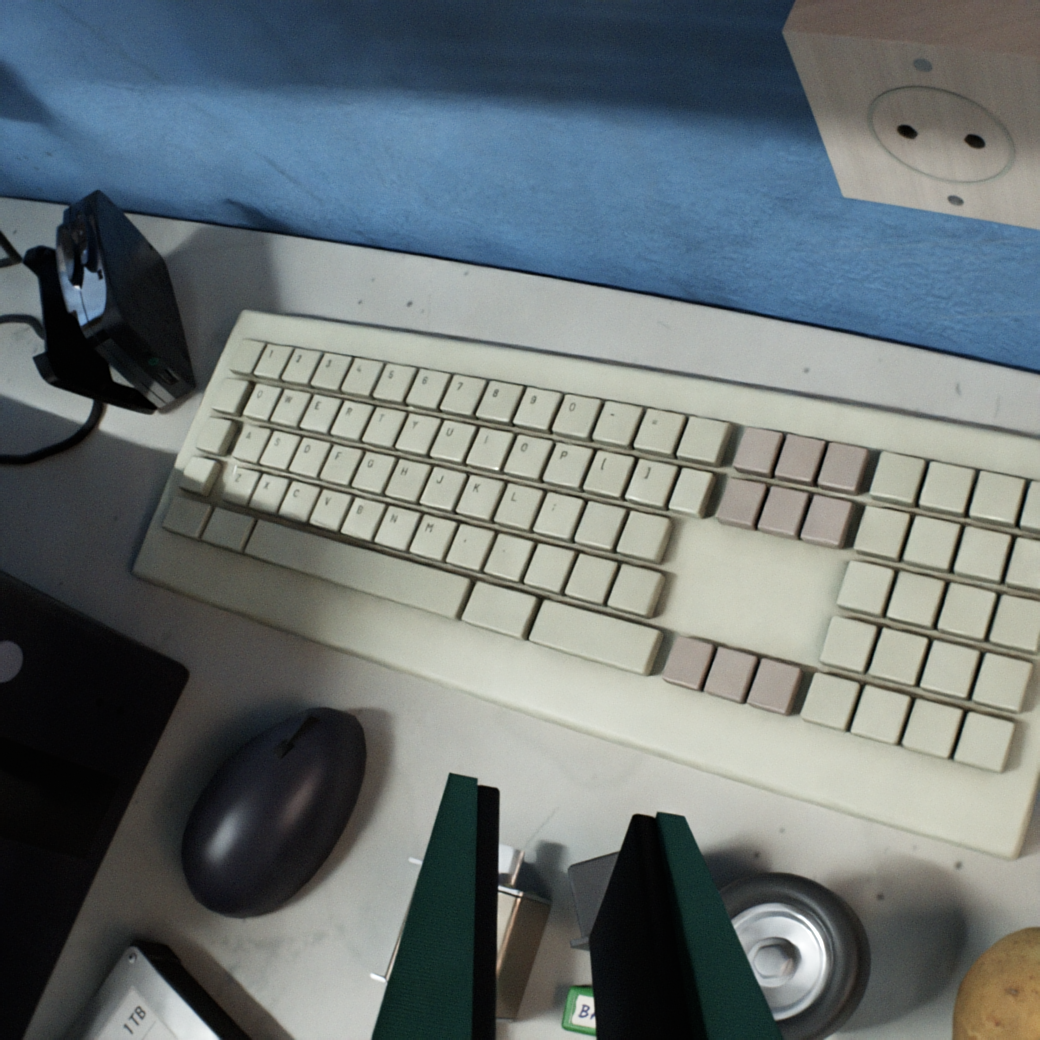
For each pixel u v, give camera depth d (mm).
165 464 639
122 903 535
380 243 666
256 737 506
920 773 406
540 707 478
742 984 79
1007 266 427
